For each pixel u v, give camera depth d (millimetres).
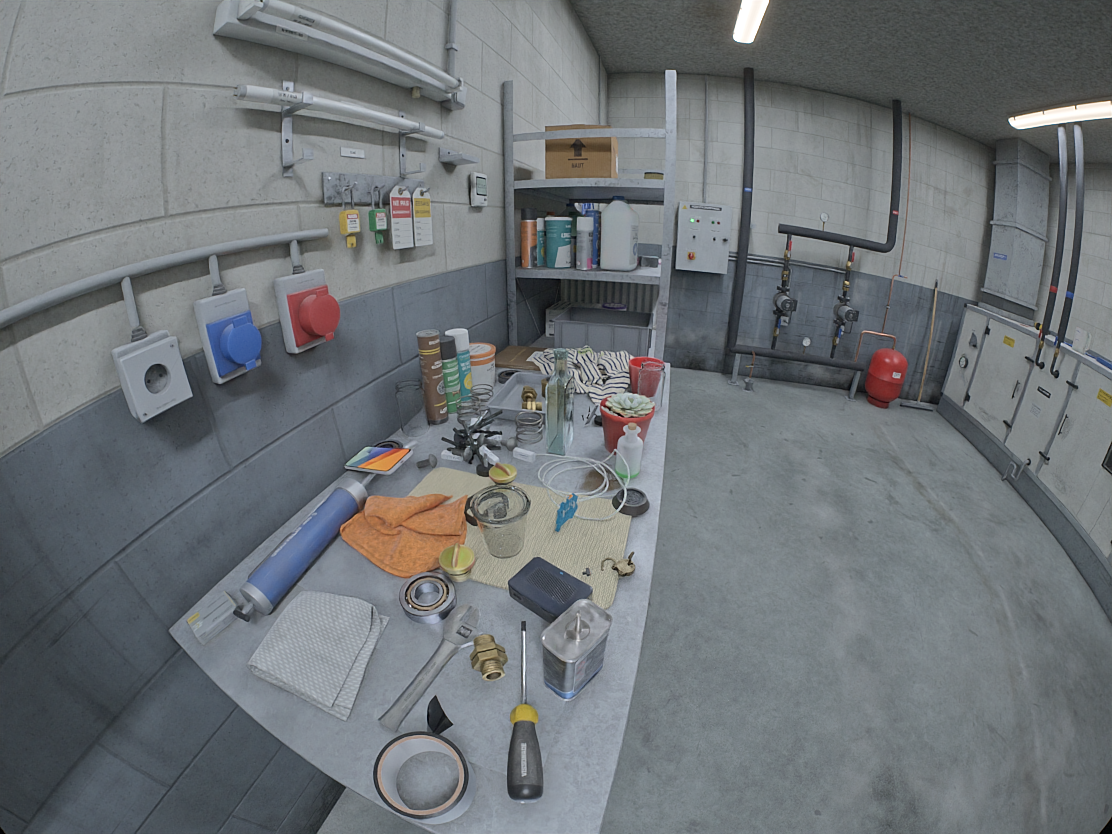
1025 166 1330
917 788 462
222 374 441
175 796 232
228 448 491
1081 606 601
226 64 317
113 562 283
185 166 330
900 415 2781
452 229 1053
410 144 793
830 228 2788
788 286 3120
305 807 518
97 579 253
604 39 2116
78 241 214
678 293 3494
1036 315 1851
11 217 113
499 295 1436
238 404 505
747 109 2399
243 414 516
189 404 418
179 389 362
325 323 586
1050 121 717
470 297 1224
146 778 200
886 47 1247
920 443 2324
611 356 1298
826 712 843
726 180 2932
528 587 481
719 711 942
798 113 2449
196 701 361
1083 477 914
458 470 779
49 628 158
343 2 451
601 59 2484
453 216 1044
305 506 654
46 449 202
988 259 2212
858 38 1296
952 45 854
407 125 711
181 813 222
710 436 2560
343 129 591
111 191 237
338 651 389
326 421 707
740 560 1548
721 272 3095
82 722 147
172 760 266
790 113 2475
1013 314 1888
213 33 266
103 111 179
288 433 614
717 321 3485
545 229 1575
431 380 915
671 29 1857
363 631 418
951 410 2589
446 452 826
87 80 134
